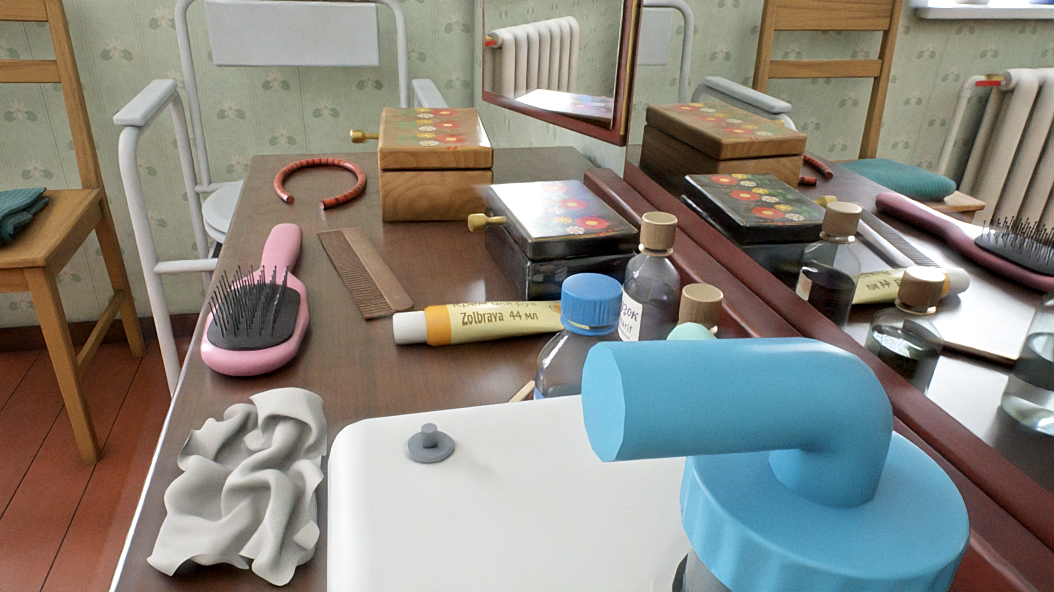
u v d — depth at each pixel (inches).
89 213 58.93
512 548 8.20
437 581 7.75
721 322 18.44
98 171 60.81
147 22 60.90
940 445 13.28
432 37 66.81
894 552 5.08
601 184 26.64
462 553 8.11
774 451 5.78
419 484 9.08
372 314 20.77
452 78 68.90
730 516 5.33
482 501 8.85
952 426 12.97
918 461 5.98
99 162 64.82
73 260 68.06
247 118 66.10
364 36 60.32
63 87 57.70
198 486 13.79
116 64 61.73
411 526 8.44
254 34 58.30
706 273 19.79
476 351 19.41
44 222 53.49
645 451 4.73
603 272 21.73
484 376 18.34
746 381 4.82
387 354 19.11
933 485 5.72
